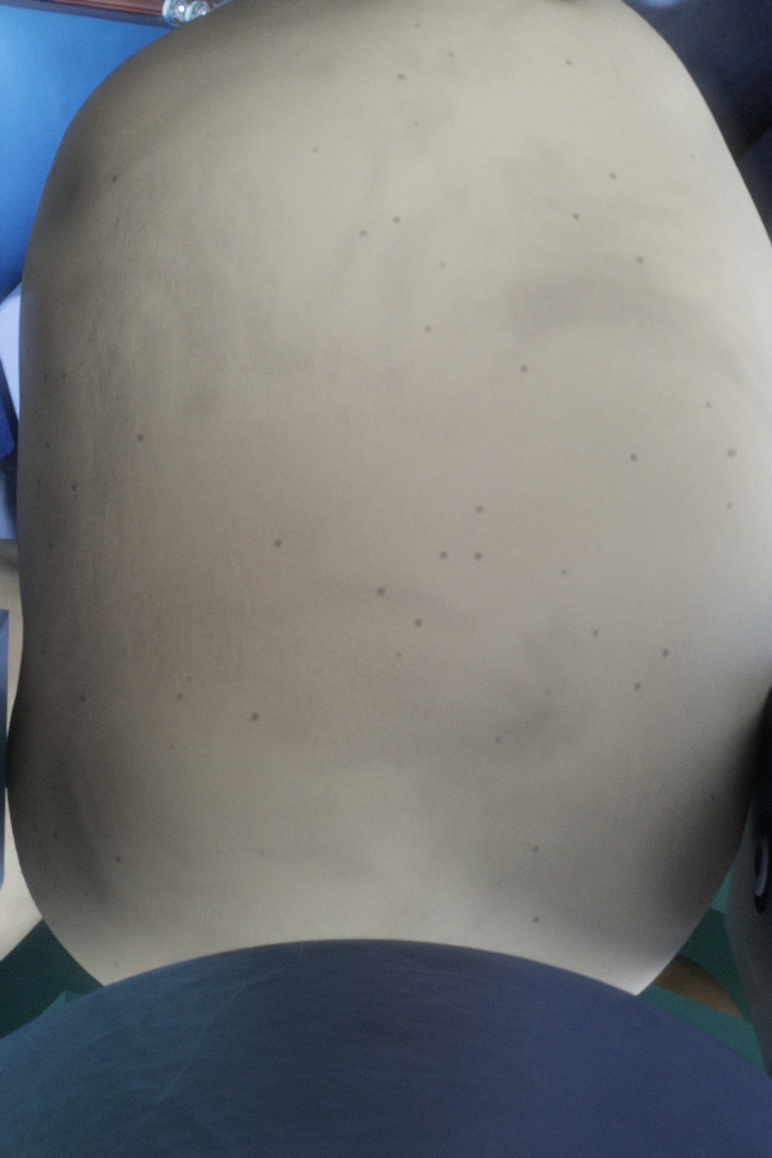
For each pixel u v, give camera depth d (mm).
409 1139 95
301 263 179
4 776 213
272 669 180
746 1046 407
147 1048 106
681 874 190
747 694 192
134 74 192
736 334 187
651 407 181
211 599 181
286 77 184
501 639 178
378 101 182
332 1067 101
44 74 439
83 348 187
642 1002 112
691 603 183
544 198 183
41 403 194
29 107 439
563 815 182
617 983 193
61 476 192
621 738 182
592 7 193
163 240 182
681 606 182
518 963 112
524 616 178
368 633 178
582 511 179
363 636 178
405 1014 106
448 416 178
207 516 181
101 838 188
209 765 182
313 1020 105
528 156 183
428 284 179
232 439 180
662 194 187
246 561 180
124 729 186
